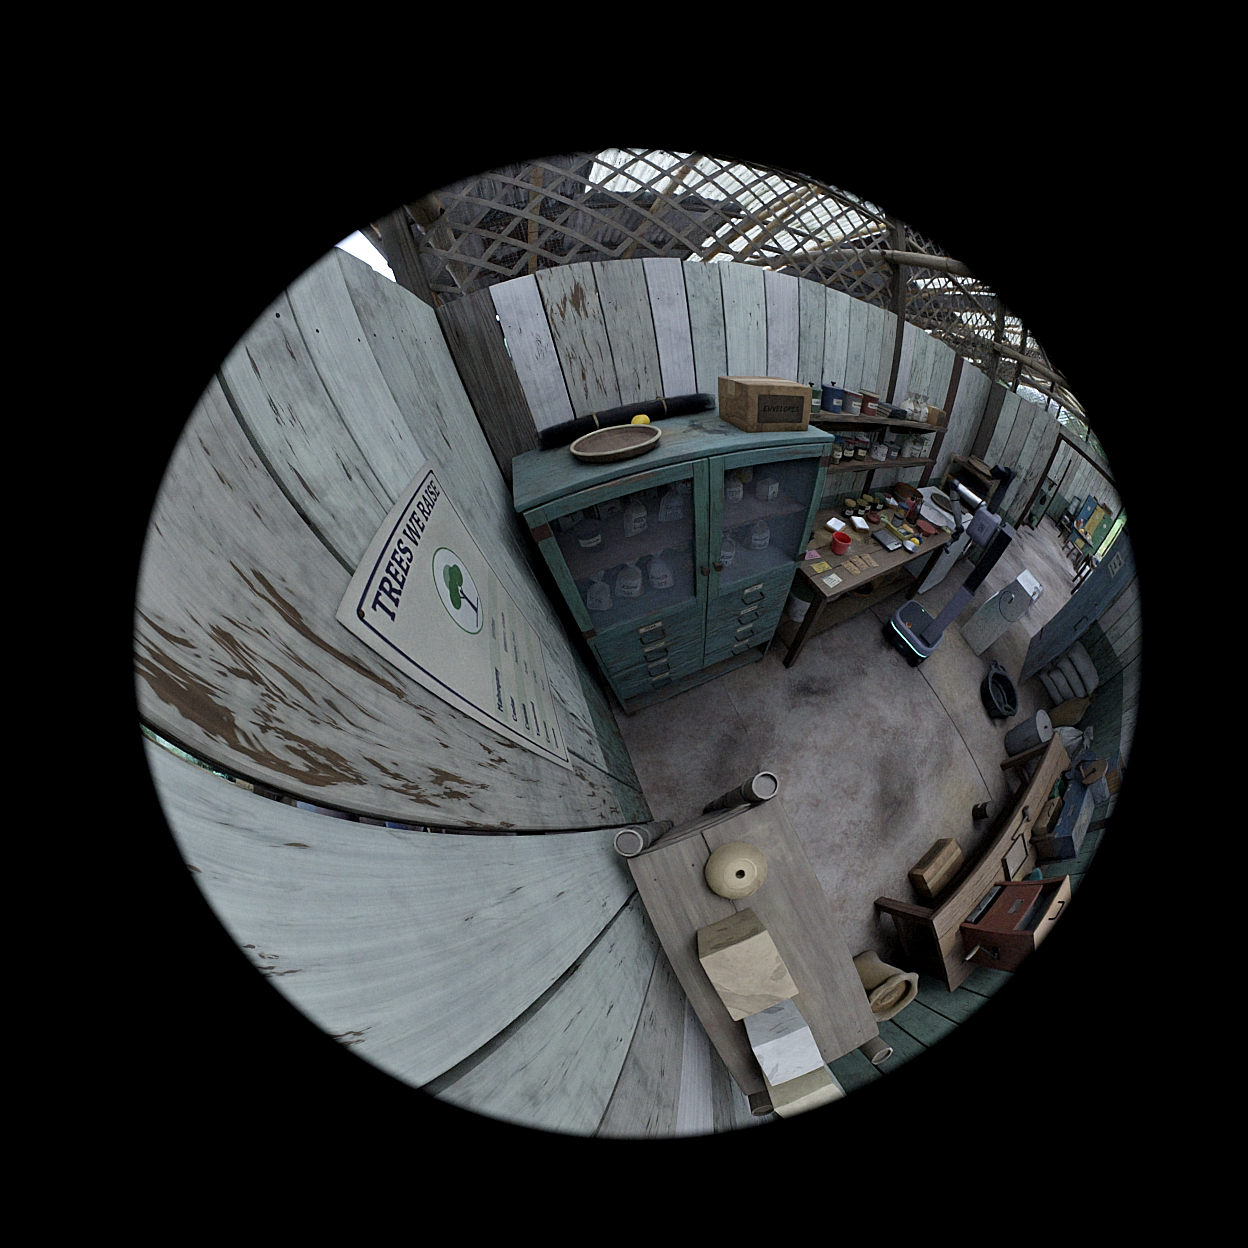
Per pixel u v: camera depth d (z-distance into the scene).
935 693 1.558
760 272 0.465
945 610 1.305
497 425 0.795
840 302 0.538
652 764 1.722
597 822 0.538
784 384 0.603
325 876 0.059
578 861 0.357
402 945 0.070
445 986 0.069
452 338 0.482
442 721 0.228
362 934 0.055
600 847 0.476
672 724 1.846
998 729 1.214
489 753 0.287
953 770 1.223
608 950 0.262
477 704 0.302
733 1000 0.194
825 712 1.702
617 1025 0.147
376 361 0.177
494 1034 0.059
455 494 0.431
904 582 1.909
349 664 0.139
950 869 0.786
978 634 1.541
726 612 1.334
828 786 1.445
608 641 1.194
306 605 0.109
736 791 0.599
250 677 0.061
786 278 0.476
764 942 0.245
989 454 1.250
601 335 0.644
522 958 0.140
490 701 0.337
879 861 1.095
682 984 0.289
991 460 1.264
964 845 0.905
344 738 0.116
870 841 1.185
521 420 0.815
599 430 0.771
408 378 0.270
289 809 0.060
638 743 1.809
